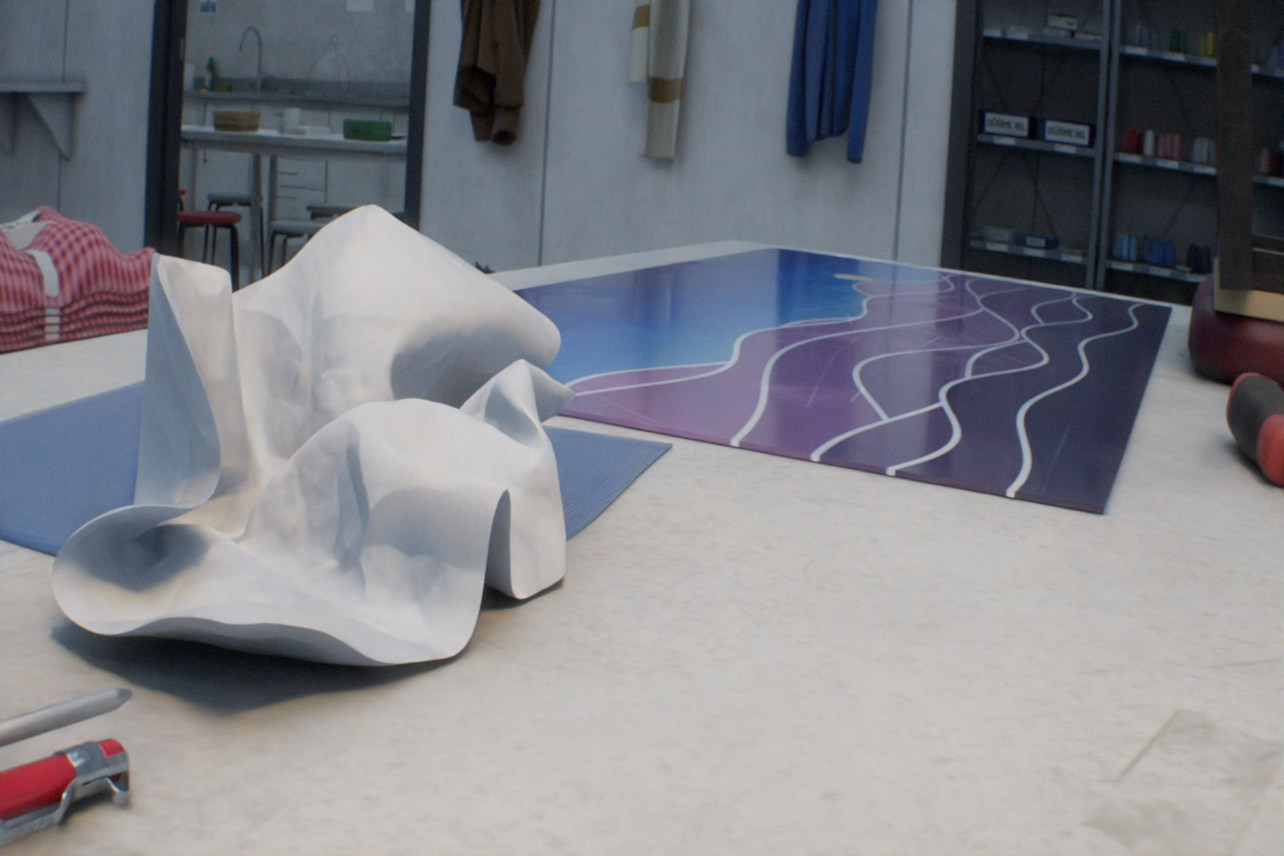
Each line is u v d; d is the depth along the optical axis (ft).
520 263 12.662
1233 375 2.818
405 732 0.950
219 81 29.608
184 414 1.150
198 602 1.095
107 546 1.122
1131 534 1.608
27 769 0.733
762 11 11.470
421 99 12.869
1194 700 1.102
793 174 11.521
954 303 3.738
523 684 1.053
